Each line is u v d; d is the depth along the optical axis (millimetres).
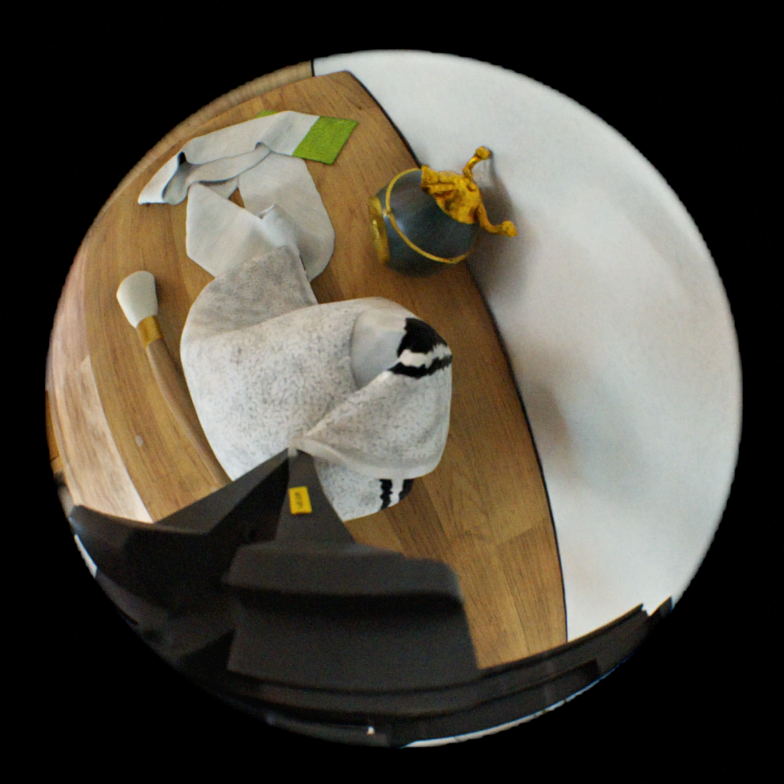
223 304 187
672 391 94
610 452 157
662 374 98
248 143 196
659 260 74
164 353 205
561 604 305
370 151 216
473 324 246
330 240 221
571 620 300
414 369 96
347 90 199
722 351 55
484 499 268
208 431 127
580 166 85
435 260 170
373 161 218
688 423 87
